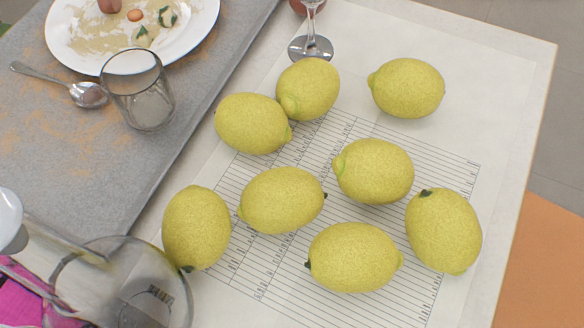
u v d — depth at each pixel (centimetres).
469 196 49.6
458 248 39.8
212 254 41.9
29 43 63.7
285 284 45.3
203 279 45.8
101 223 48.8
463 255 40.1
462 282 44.7
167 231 42.0
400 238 47.4
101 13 65.2
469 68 59.2
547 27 164.5
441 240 39.9
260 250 47.2
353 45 62.0
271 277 45.7
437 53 60.7
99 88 57.8
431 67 50.8
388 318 43.2
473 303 43.7
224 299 44.7
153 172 51.9
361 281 39.2
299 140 54.2
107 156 53.3
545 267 72.8
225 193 50.8
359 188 44.4
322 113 52.3
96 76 59.9
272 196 42.3
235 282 45.6
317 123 55.4
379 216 48.7
